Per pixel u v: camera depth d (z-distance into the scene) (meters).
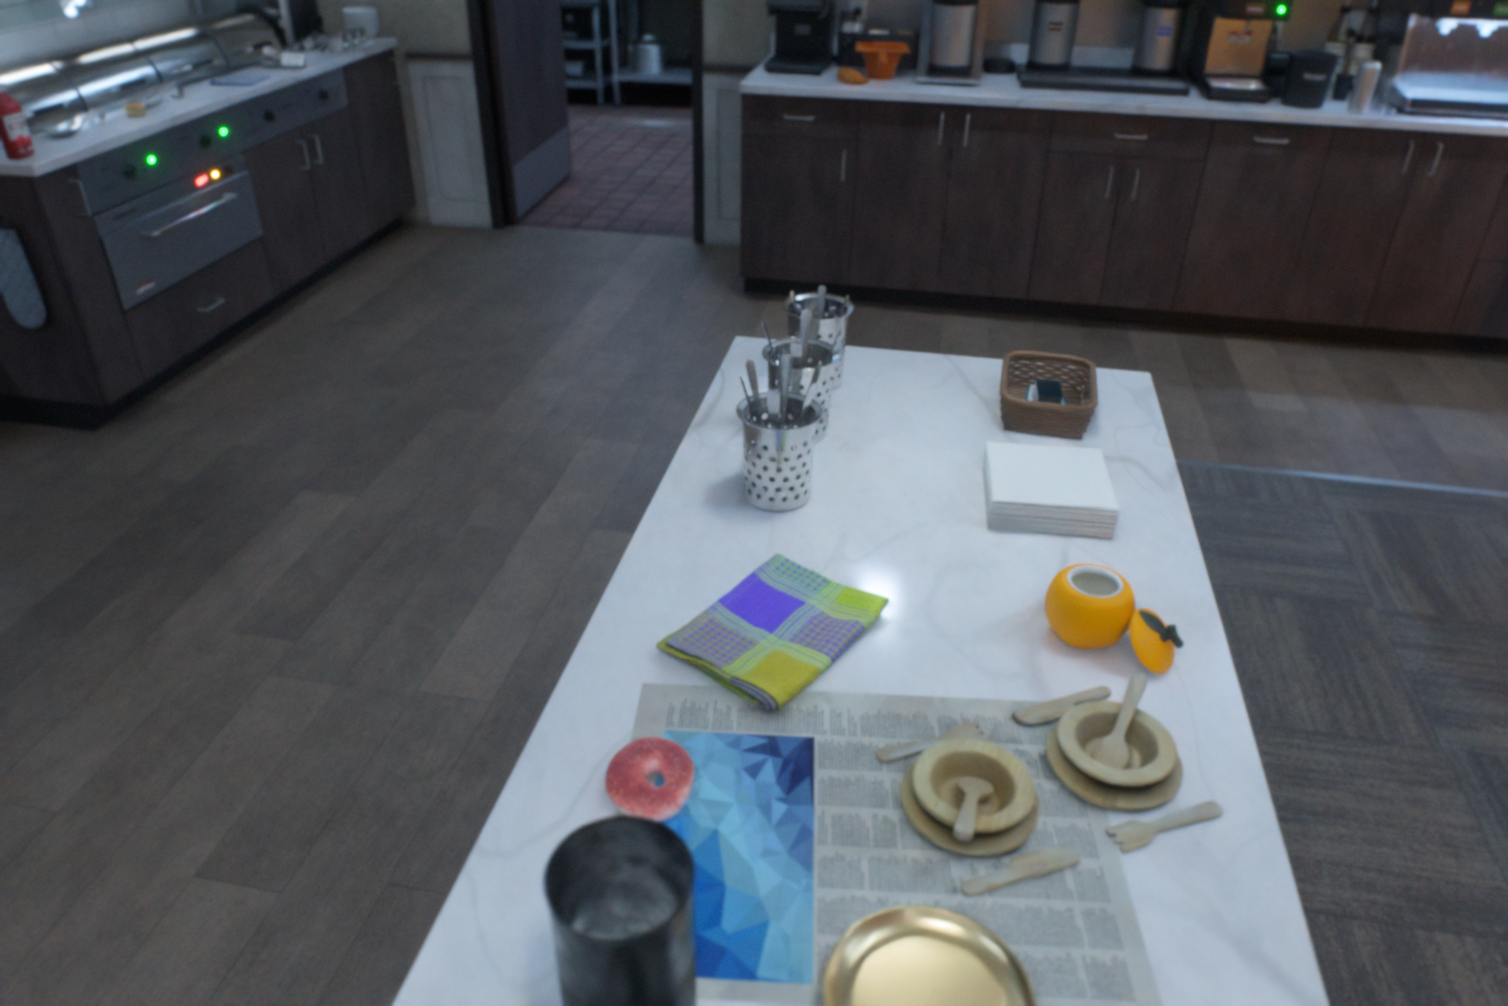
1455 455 3.396
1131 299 4.141
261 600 2.702
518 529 2.987
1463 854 2.055
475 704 2.390
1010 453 1.528
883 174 4.076
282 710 2.366
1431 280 3.889
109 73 3.582
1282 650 2.572
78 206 3.165
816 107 3.995
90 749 2.258
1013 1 4.279
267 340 4.070
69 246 3.149
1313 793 2.187
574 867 0.766
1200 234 3.965
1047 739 1.094
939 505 1.496
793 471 1.443
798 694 1.166
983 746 1.053
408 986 0.867
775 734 1.114
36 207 3.046
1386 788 2.199
